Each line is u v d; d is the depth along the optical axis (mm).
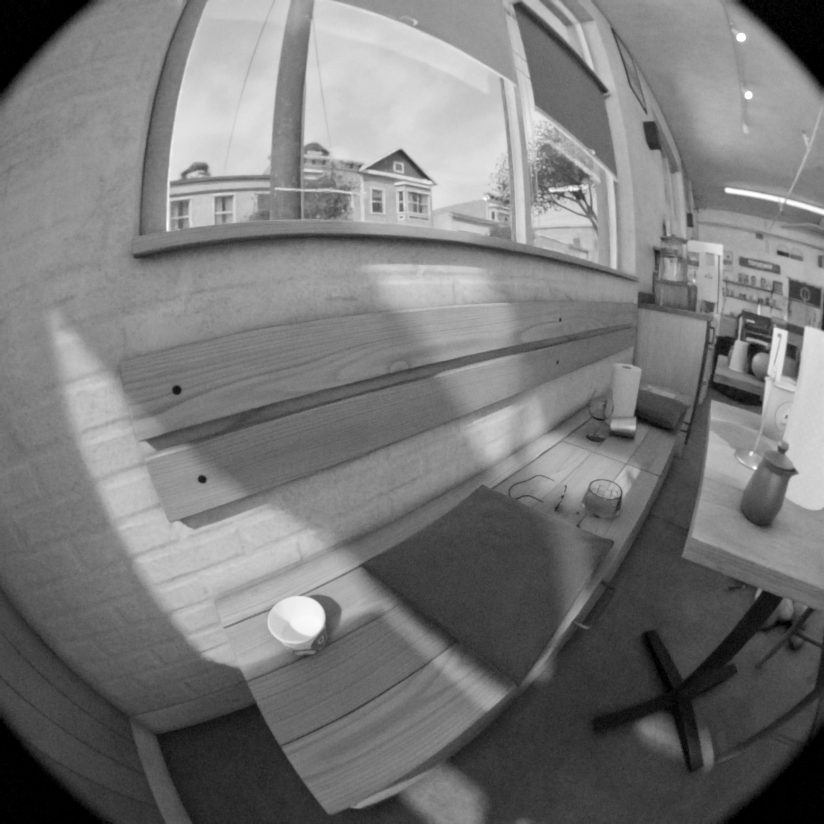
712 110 1577
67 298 254
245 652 402
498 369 827
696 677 408
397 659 419
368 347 569
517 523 628
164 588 425
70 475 298
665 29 777
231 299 422
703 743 281
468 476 905
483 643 401
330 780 220
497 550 559
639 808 197
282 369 479
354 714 325
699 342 1452
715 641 578
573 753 435
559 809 287
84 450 313
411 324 616
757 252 3945
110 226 268
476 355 798
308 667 395
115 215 267
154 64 186
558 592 463
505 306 785
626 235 1511
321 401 565
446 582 504
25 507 235
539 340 929
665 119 2294
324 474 605
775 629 465
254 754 443
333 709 330
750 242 4306
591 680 633
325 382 533
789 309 5027
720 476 325
